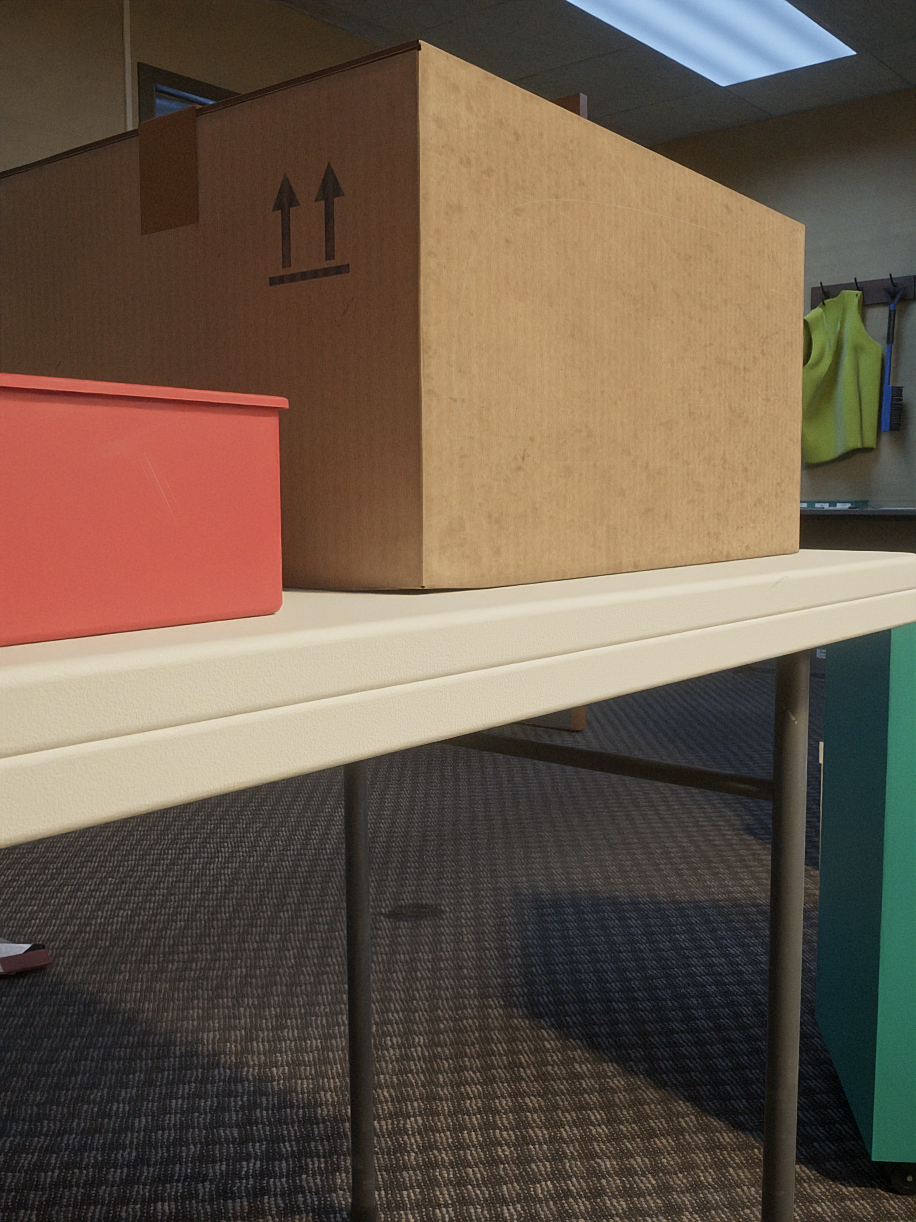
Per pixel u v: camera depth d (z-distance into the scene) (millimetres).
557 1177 1337
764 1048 1646
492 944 2042
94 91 3382
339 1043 1673
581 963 1955
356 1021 1205
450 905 2238
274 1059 1625
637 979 1888
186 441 417
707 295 751
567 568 634
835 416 4964
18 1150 1394
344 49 4118
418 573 542
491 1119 1464
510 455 585
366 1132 1219
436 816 2862
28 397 365
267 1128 1445
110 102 3425
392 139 526
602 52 4335
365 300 544
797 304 871
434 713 459
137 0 3470
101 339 667
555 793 3075
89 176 661
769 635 684
